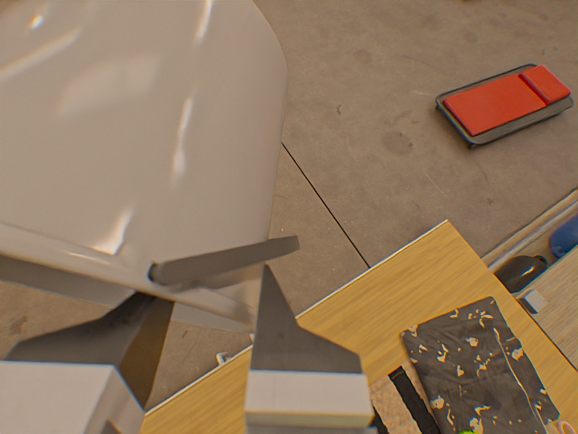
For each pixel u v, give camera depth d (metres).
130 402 0.105
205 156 0.163
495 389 0.472
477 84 1.949
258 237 0.200
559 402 0.485
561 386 0.495
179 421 0.438
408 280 0.550
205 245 0.150
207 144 0.166
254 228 0.194
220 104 0.183
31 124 0.122
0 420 0.081
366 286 0.540
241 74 0.206
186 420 0.439
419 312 0.528
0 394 0.086
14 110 0.123
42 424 0.081
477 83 1.954
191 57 0.178
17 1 0.177
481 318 0.511
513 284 1.194
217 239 0.157
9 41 0.144
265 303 0.125
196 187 0.153
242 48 0.214
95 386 0.089
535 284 0.689
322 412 0.086
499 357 0.494
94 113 0.135
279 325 0.113
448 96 1.884
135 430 0.110
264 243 0.152
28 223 0.106
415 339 0.494
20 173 0.112
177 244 0.137
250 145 0.199
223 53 0.198
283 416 0.087
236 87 0.198
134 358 0.106
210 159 0.165
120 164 0.131
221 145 0.175
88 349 0.100
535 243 1.447
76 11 0.162
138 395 0.111
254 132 0.206
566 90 1.917
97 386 0.089
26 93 0.128
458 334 0.499
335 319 0.512
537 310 0.646
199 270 0.120
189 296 0.127
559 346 0.636
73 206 0.116
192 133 0.161
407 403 0.465
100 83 0.143
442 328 0.502
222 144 0.176
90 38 0.153
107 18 0.164
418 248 0.578
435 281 0.553
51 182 0.115
